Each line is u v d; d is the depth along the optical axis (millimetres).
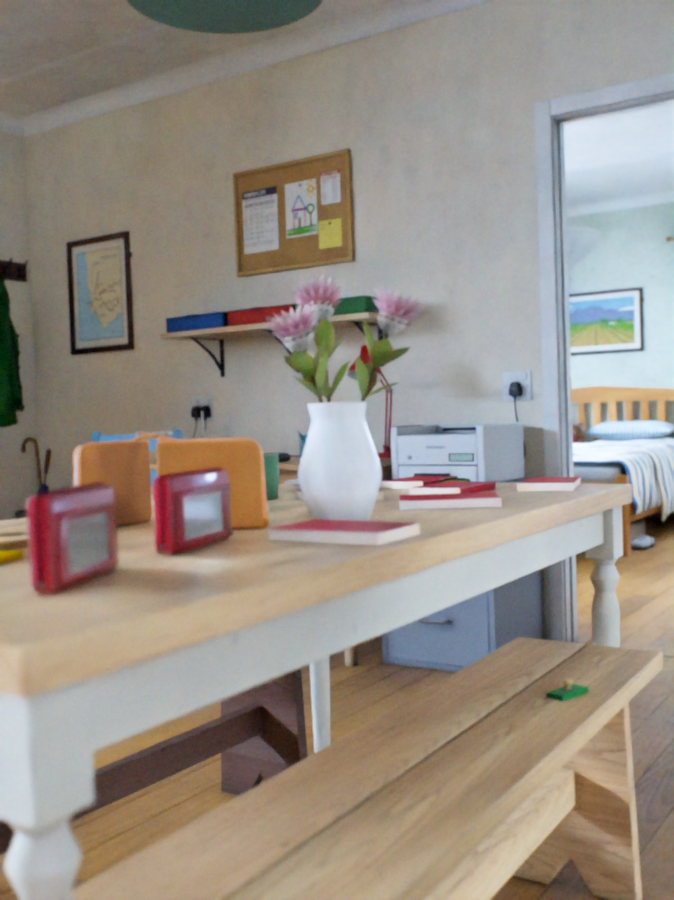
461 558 1457
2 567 1158
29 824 767
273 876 998
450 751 1348
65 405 5165
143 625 841
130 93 4763
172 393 4729
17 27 3979
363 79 4044
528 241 3672
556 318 3617
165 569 1100
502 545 1585
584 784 1806
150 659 903
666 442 7194
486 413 3801
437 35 3844
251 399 4455
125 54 4319
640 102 3445
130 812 2271
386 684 3277
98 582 1026
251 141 4387
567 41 3551
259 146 4363
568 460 3671
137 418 4870
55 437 5222
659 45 3368
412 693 3162
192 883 988
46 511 955
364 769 1291
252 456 1460
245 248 4411
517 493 1930
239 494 1462
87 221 5007
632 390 7714
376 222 4041
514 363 3726
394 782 1242
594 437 7910
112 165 4888
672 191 7468
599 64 3489
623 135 5892
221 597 929
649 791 2289
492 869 1485
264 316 4046
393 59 3960
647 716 2842
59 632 785
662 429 7133
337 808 1166
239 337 4457
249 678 1027
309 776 1273
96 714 847
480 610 3335
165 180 4691
